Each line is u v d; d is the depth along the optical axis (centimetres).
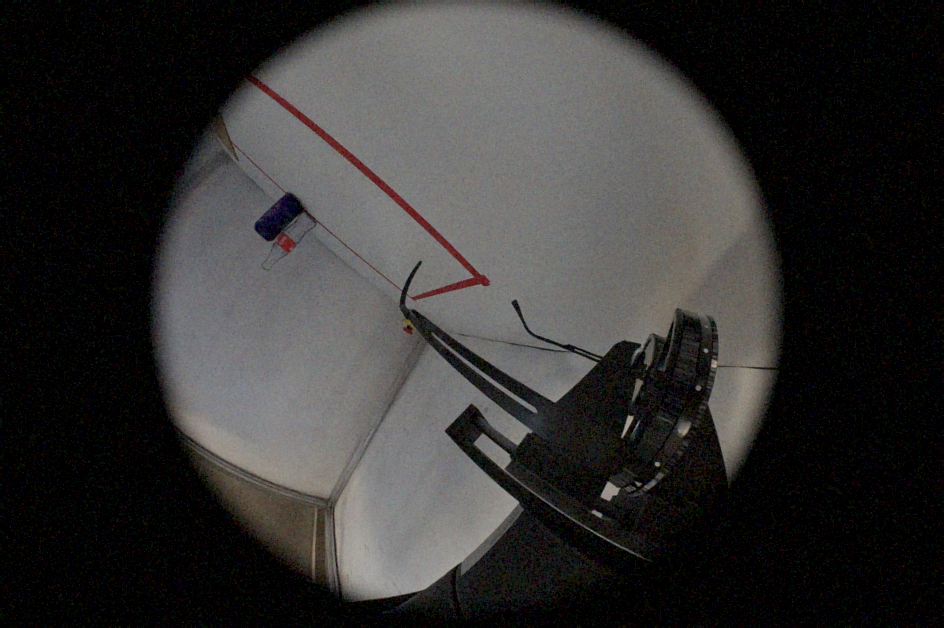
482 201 11.3
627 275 9.6
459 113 6.4
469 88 5.0
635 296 10.4
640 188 5.3
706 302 6.2
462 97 5.5
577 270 12.1
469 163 9.1
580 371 22.2
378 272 41.1
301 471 35.1
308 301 46.0
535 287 16.8
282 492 26.3
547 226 10.5
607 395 5.8
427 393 47.5
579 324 17.8
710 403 7.3
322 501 35.0
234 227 28.0
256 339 34.2
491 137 7.1
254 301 34.4
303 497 31.0
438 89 5.4
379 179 13.3
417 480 27.9
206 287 22.9
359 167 12.6
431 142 8.6
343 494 38.5
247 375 30.9
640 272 8.7
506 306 23.4
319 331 47.7
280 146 12.2
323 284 49.2
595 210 7.7
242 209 28.9
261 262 35.9
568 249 11.1
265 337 36.3
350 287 54.7
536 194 9.0
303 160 13.9
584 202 7.7
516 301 19.0
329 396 47.3
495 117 6.0
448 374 45.6
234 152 16.2
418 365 61.5
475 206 12.0
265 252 36.5
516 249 13.8
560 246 11.2
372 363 58.1
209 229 21.7
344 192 17.3
